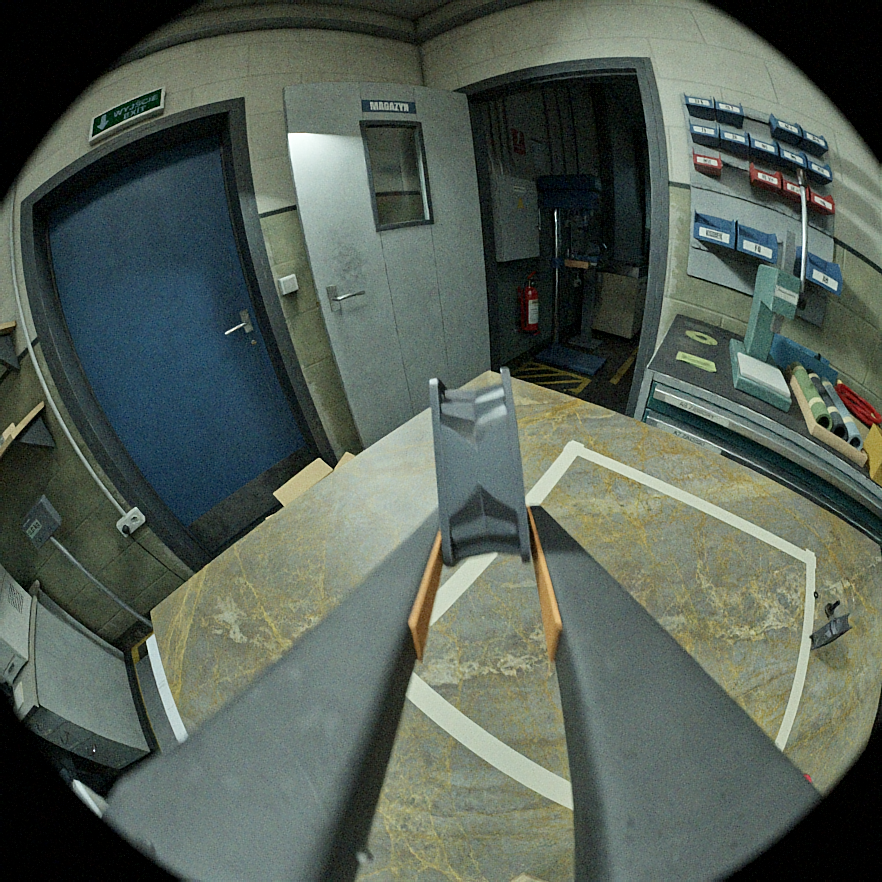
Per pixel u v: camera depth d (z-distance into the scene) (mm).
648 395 622
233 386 1245
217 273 963
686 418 572
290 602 354
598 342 3089
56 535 482
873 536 187
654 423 614
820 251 342
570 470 500
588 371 2511
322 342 1329
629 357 2781
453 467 89
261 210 836
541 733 212
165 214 634
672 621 275
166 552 1000
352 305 1173
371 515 469
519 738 212
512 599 343
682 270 855
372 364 1369
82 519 613
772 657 177
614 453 518
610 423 587
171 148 452
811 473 355
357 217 982
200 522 1295
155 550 950
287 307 1129
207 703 217
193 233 784
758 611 236
